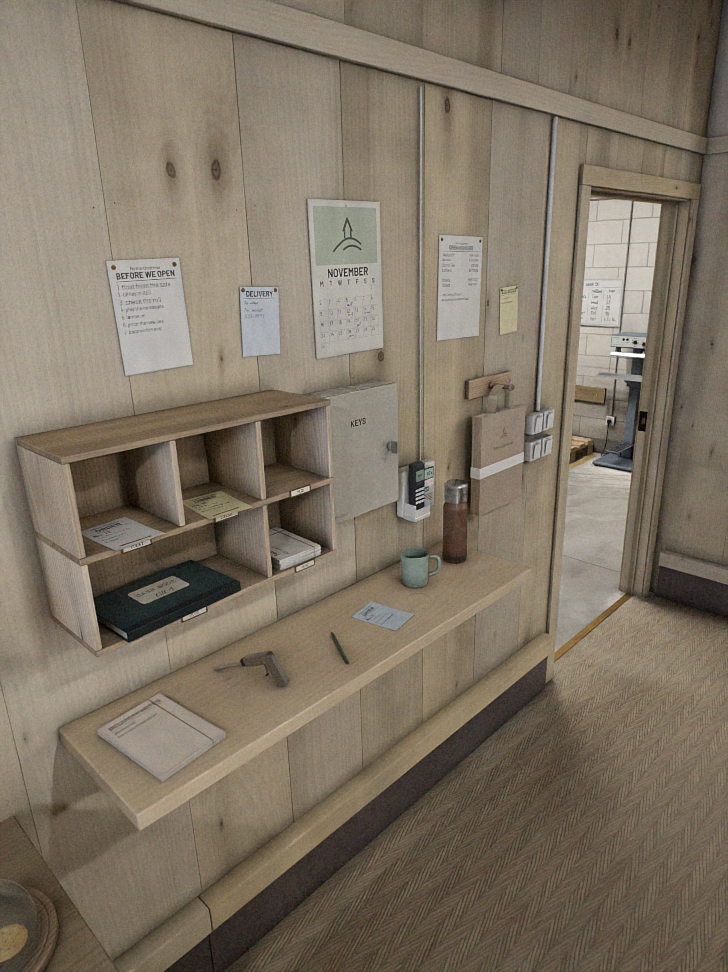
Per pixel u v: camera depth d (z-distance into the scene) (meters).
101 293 1.208
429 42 1.665
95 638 1.126
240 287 1.414
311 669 1.493
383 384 1.702
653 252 5.647
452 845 2.166
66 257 1.152
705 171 3.057
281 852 1.827
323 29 1.410
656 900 1.964
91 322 1.206
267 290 1.465
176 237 1.290
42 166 1.095
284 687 1.432
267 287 1.464
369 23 1.517
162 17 1.184
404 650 1.568
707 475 3.389
